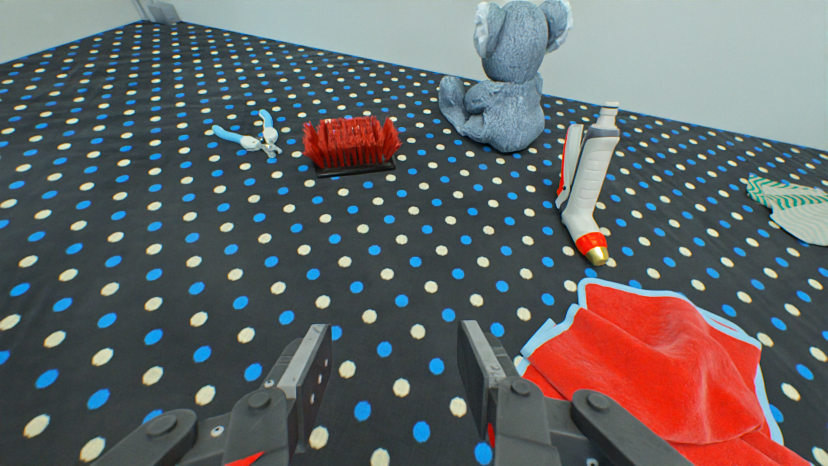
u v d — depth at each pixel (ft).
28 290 0.905
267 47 2.215
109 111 1.535
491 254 1.132
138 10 2.315
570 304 1.020
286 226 1.142
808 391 0.893
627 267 1.143
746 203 1.457
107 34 2.141
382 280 1.023
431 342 0.899
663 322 0.954
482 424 0.291
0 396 0.731
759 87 1.722
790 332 1.017
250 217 1.156
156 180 1.245
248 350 0.844
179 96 1.681
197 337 0.856
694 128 1.919
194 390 0.771
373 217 1.206
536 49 1.278
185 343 0.843
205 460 0.211
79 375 0.772
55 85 1.653
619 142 1.734
